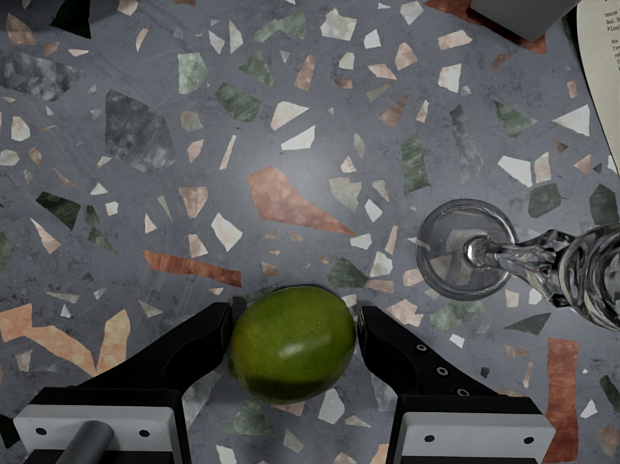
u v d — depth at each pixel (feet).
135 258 0.633
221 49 0.628
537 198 0.629
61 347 0.635
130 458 0.288
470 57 0.626
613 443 0.633
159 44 0.629
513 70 0.626
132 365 0.379
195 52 0.628
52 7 0.629
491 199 0.629
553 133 0.627
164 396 0.302
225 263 0.632
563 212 0.629
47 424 0.281
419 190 0.629
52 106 0.631
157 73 0.629
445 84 0.627
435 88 0.627
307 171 0.630
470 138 0.628
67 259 0.633
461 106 0.627
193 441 0.636
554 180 0.628
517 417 0.293
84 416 0.280
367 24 0.627
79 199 0.632
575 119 0.627
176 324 0.634
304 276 0.632
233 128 0.630
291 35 0.627
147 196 0.632
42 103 0.631
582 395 0.632
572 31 0.625
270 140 0.630
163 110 0.630
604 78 0.623
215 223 0.632
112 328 0.634
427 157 0.629
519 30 0.594
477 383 0.369
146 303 0.634
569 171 0.628
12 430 0.637
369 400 0.634
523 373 0.632
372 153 0.629
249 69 0.628
